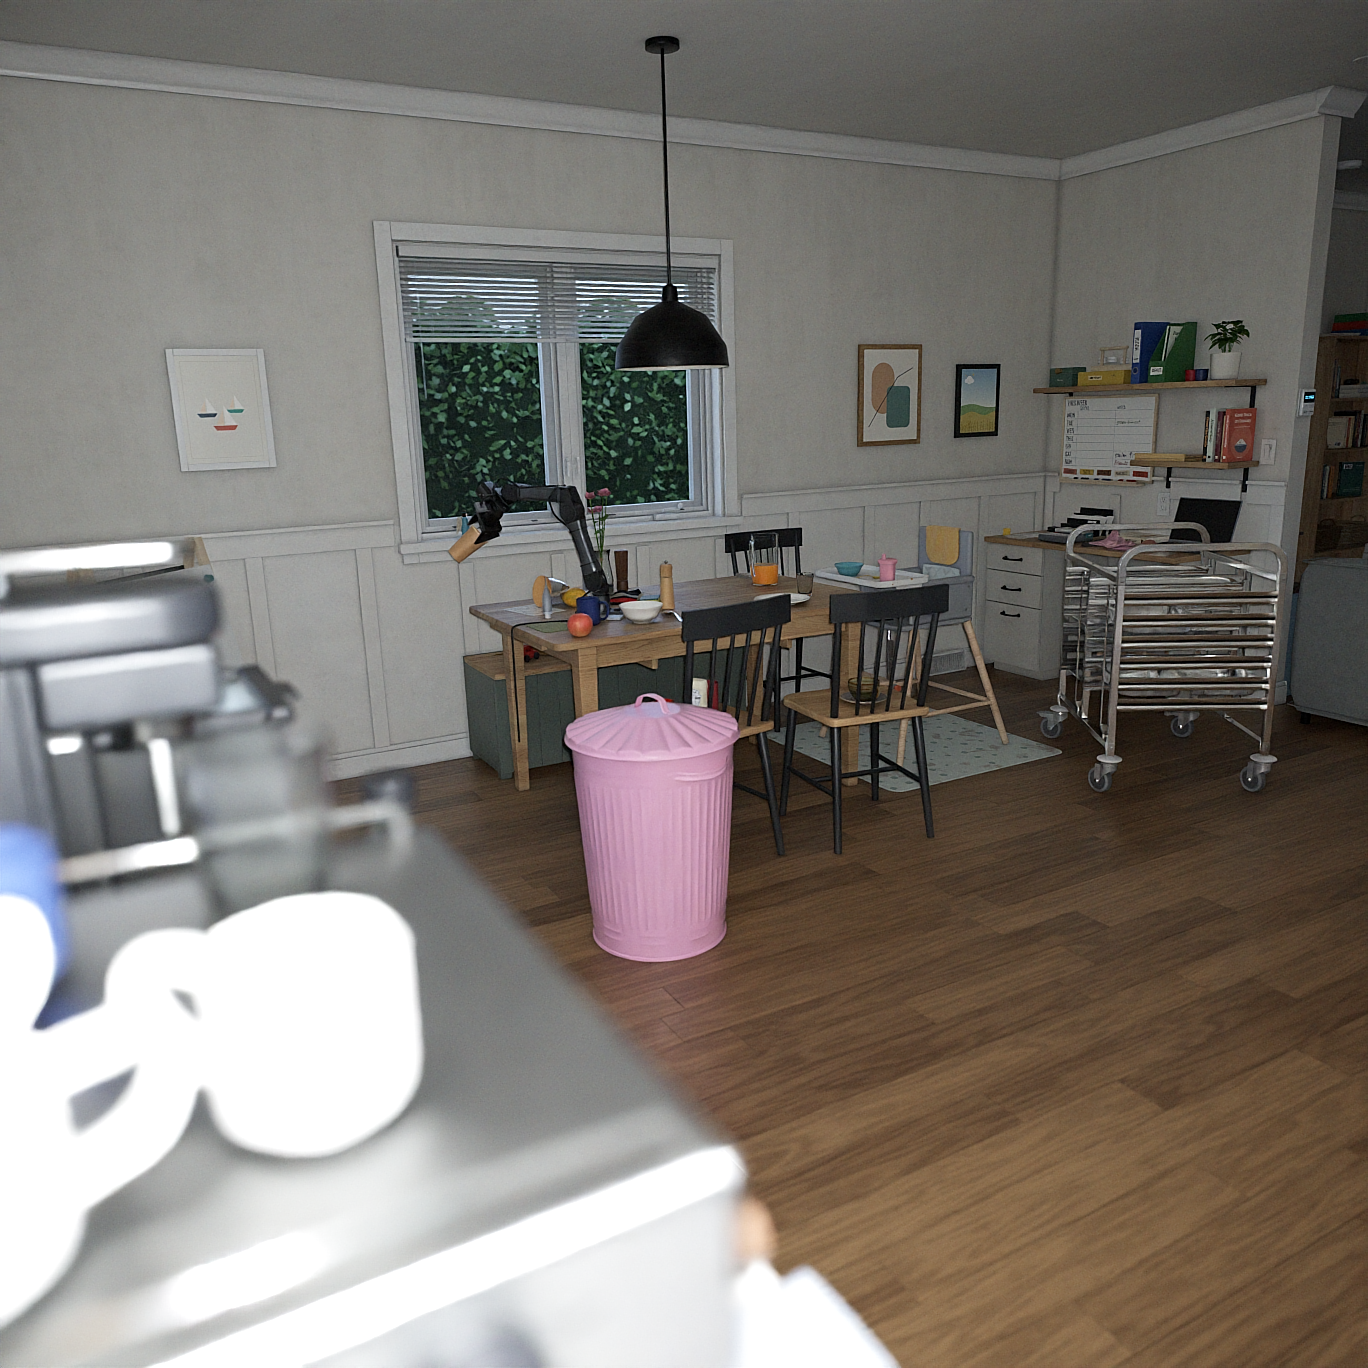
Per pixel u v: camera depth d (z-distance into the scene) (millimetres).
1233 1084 2394
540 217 4579
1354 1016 2639
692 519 5193
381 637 4595
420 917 512
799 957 3005
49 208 3755
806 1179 2140
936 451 5847
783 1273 1909
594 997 2832
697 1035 2645
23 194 3712
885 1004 2756
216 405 4105
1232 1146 2196
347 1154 348
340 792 4457
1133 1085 2401
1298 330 4886
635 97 4418
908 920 3201
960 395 5824
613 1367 333
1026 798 4153
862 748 4815
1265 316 5009
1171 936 3058
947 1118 2309
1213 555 4507
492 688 4467
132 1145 329
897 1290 1865
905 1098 2380
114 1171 325
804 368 5347
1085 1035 2595
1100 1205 2047
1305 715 4966
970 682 5898
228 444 4151
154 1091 337
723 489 5258
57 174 3747
